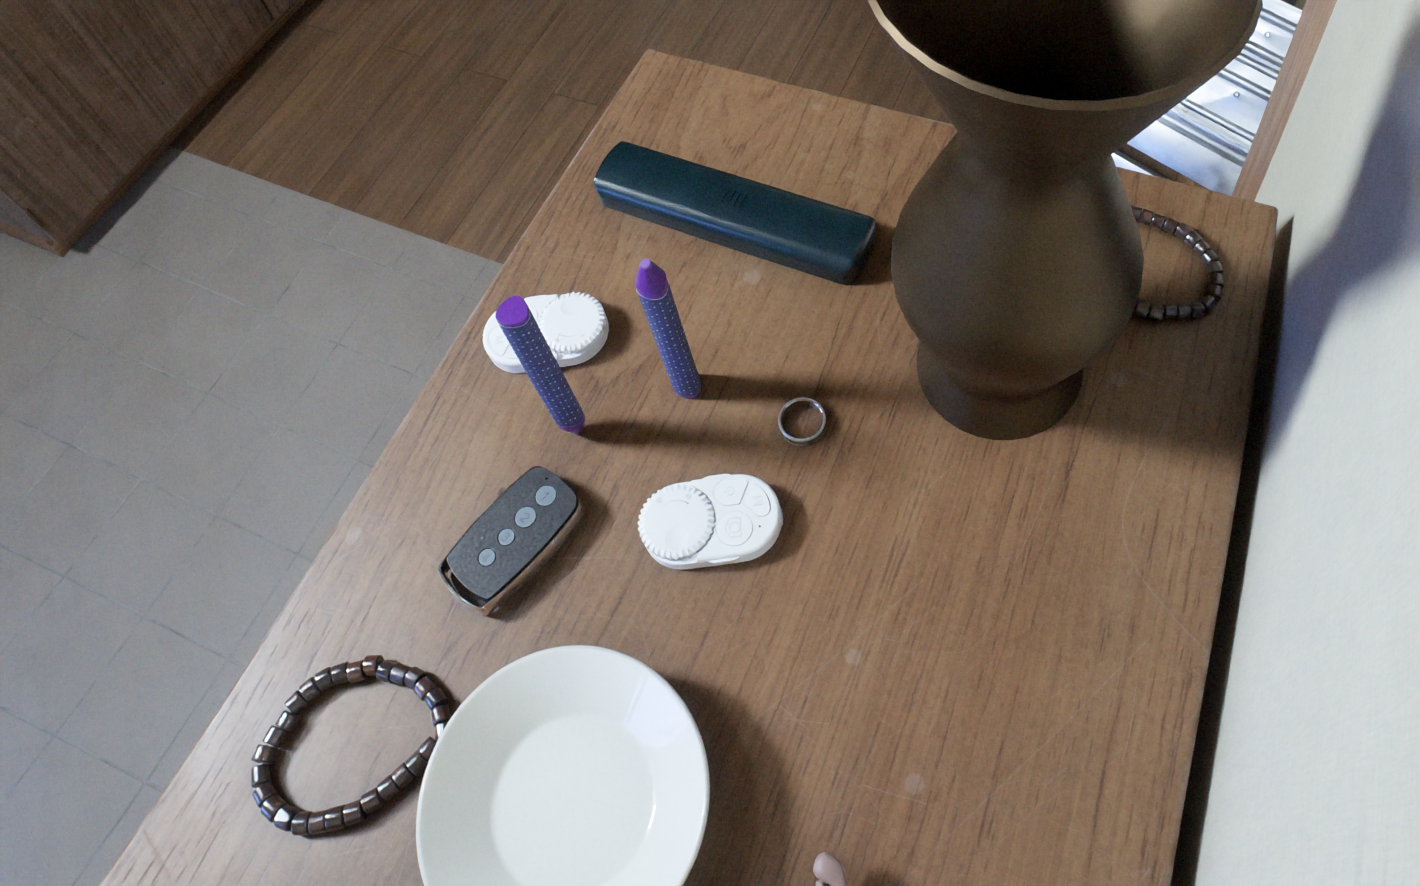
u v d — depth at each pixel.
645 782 0.387
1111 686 0.416
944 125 0.616
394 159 1.821
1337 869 0.248
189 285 1.647
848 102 0.629
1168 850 0.376
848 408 0.501
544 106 1.899
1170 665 0.421
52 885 1.115
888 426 0.495
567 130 1.861
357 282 1.653
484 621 0.434
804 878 0.372
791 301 0.540
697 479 0.478
